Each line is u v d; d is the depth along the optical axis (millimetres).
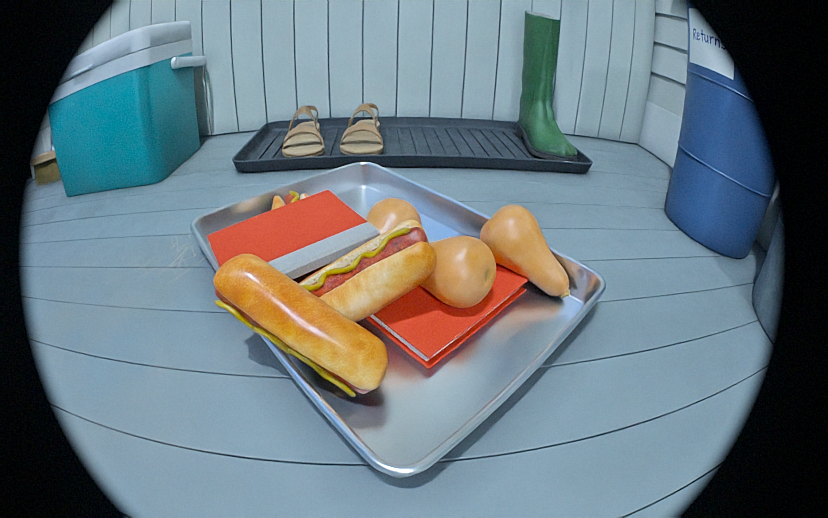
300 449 256
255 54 824
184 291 400
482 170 715
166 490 203
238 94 878
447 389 308
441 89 916
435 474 243
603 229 543
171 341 334
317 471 241
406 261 313
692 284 427
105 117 562
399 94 918
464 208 498
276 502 215
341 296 319
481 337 358
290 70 860
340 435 269
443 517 213
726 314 369
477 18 809
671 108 817
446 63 877
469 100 935
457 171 705
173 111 679
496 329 367
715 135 428
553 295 398
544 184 674
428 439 267
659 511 185
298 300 265
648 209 617
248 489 221
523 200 612
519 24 816
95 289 389
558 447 256
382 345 286
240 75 850
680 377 298
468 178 679
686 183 524
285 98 900
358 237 383
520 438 266
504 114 959
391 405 293
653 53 838
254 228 399
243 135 916
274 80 870
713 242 494
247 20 768
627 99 928
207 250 399
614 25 799
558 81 905
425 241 328
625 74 884
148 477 207
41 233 510
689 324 361
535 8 789
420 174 687
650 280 435
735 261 478
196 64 725
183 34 645
